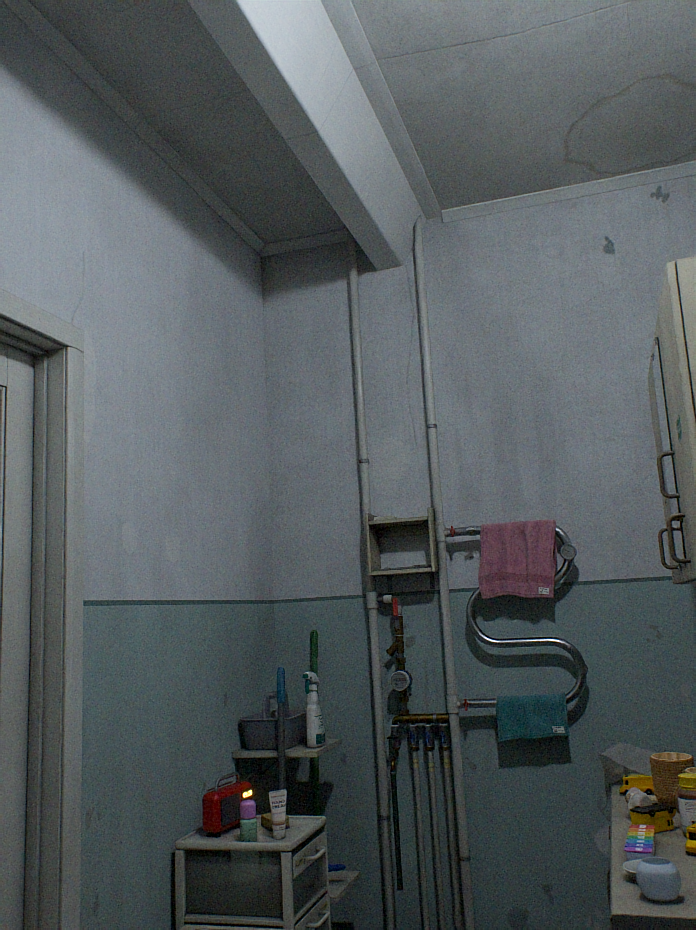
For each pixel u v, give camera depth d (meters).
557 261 3.194
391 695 3.117
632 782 1.978
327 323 3.432
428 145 2.863
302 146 2.484
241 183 3.042
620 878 1.399
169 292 2.740
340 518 3.284
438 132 2.790
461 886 2.944
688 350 1.590
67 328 2.155
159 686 2.425
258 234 3.448
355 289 3.344
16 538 2.027
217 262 3.132
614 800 1.941
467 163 2.992
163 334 2.670
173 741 2.469
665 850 1.541
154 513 2.499
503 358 3.195
